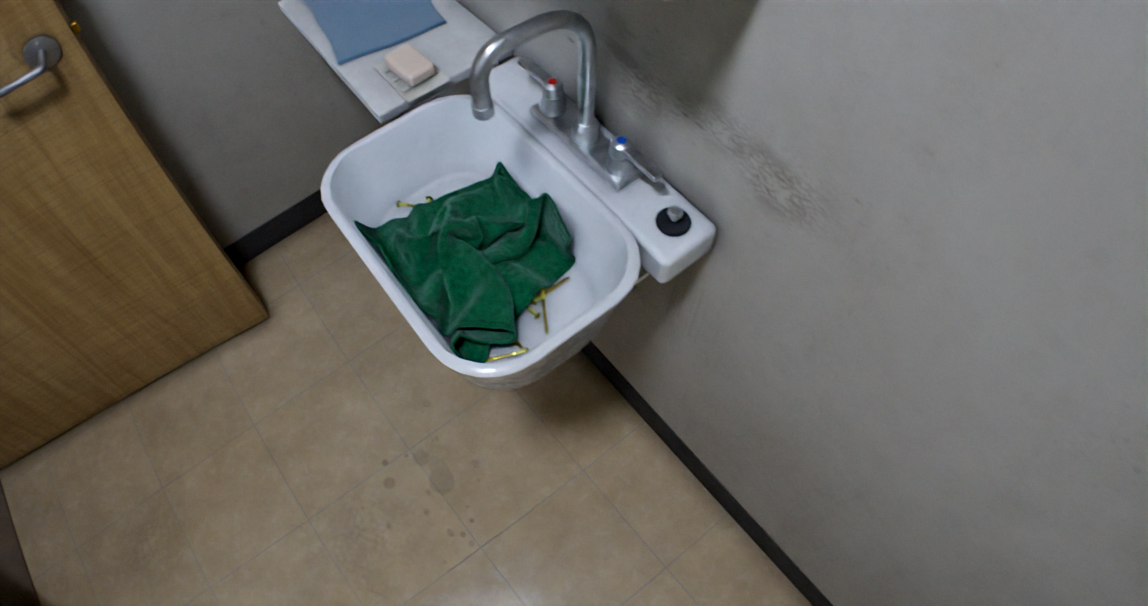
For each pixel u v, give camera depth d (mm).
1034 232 502
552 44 992
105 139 1102
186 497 1530
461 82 1378
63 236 1187
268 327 1775
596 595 1433
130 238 1302
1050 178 463
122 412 1640
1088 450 558
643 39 807
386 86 1048
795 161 713
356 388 1686
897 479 877
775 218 800
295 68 1543
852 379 846
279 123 1628
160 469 1564
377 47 1092
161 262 1405
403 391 1683
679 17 729
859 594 1179
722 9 667
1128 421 501
